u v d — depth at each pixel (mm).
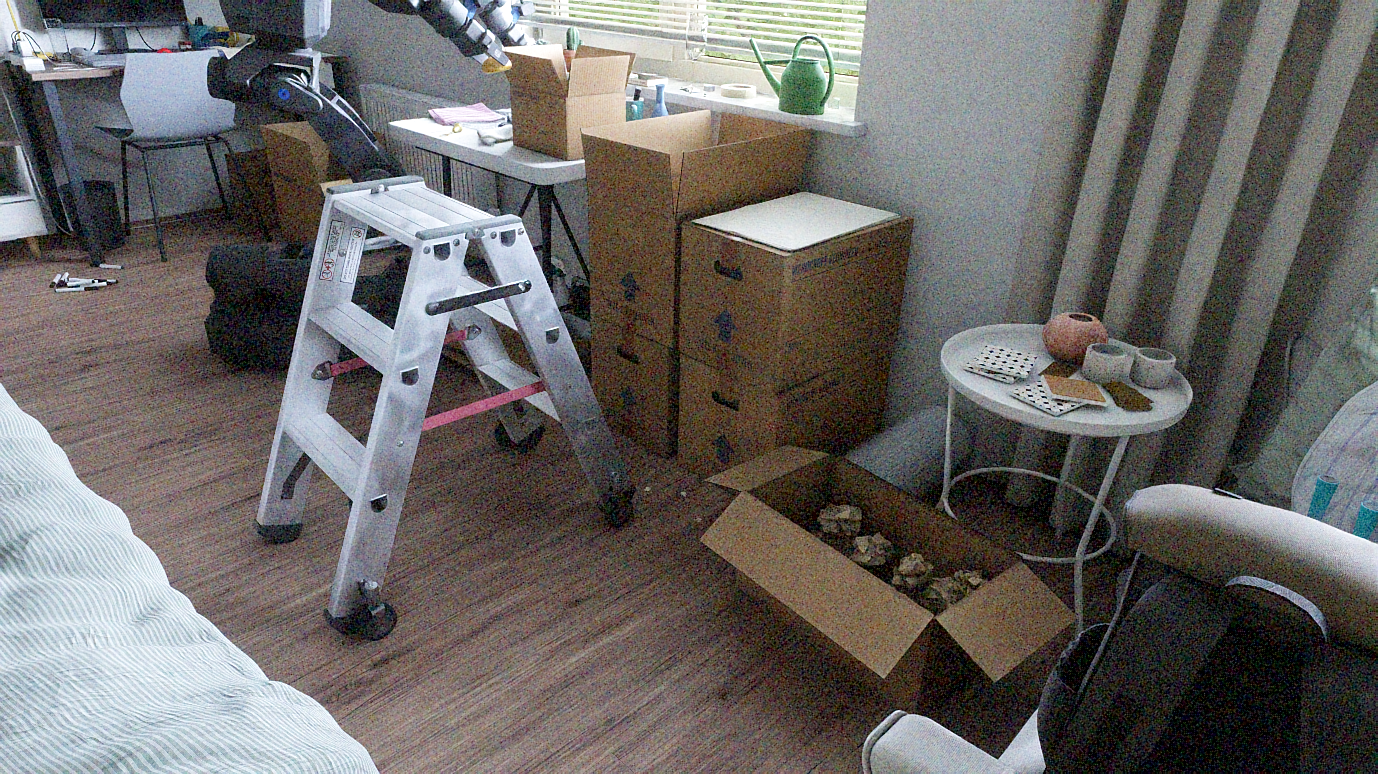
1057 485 2079
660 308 2222
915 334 2388
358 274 3627
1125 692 727
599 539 2065
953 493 2283
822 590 1602
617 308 2341
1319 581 701
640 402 2399
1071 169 1893
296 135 3950
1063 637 1813
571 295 3136
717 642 1771
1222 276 1785
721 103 2549
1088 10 1750
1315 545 723
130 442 2398
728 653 1745
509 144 2516
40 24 3717
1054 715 896
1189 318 1748
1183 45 1621
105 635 849
